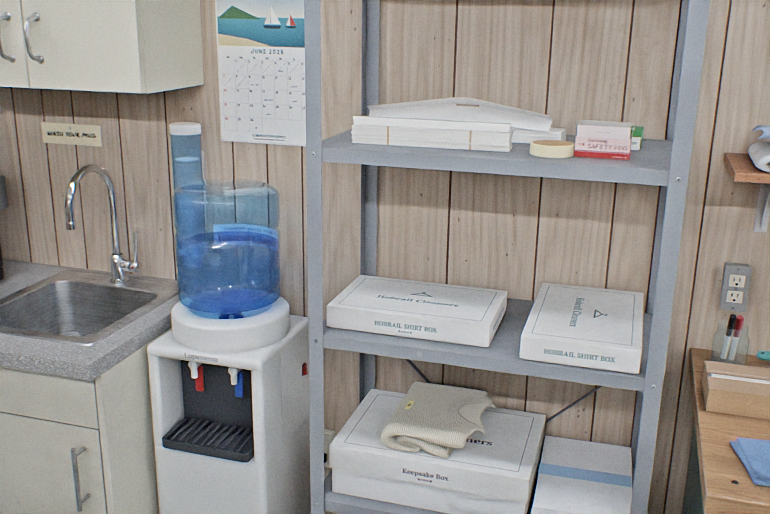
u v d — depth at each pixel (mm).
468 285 2194
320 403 1941
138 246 2468
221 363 1987
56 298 2427
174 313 2071
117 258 2393
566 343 1733
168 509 2163
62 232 2536
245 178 2301
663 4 1870
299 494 2295
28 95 2436
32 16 1995
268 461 2060
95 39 1982
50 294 2411
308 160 1780
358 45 2103
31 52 2001
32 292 2341
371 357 2320
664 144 1869
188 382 2170
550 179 2053
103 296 2403
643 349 1838
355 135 1827
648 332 1935
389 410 2185
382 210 2207
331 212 2253
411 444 1973
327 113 2178
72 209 2180
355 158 1750
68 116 2415
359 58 2111
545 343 1747
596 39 1932
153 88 2028
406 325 1872
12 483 2105
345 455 2002
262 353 2000
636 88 1936
